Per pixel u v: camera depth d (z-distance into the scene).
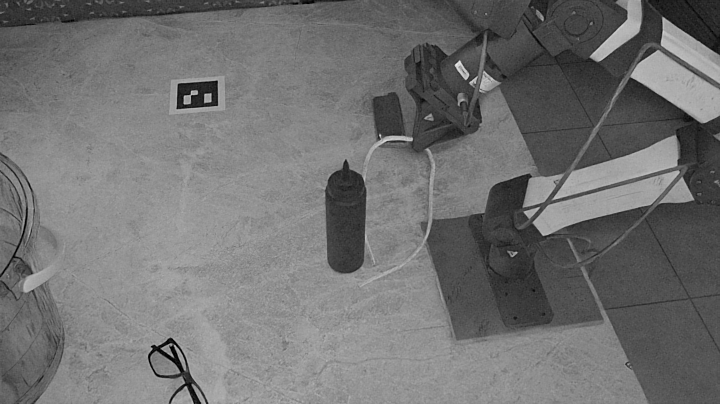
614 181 0.796
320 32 1.396
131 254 1.014
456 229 1.042
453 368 0.901
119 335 0.924
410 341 0.926
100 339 0.919
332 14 1.440
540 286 0.964
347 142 1.183
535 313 0.934
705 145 0.740
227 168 1.135
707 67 0.662
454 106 0.739
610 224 2.052
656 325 1.821
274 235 1.043
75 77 1.285
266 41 1.372
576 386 0.887
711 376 1.725
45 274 0.724
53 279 0.982
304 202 1.089
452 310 0.946
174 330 0.930
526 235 0.882
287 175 1.128
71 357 0.900
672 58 0.641
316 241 1.037
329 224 0.928
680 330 1.813
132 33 1.381
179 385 0.877
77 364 0.894
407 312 0.957
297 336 0.928
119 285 0.977
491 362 0.908
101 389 0.872
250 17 1.427
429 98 0.742
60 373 0.885
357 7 1.460
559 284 0.979
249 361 0.902
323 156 1.159
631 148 2.273
